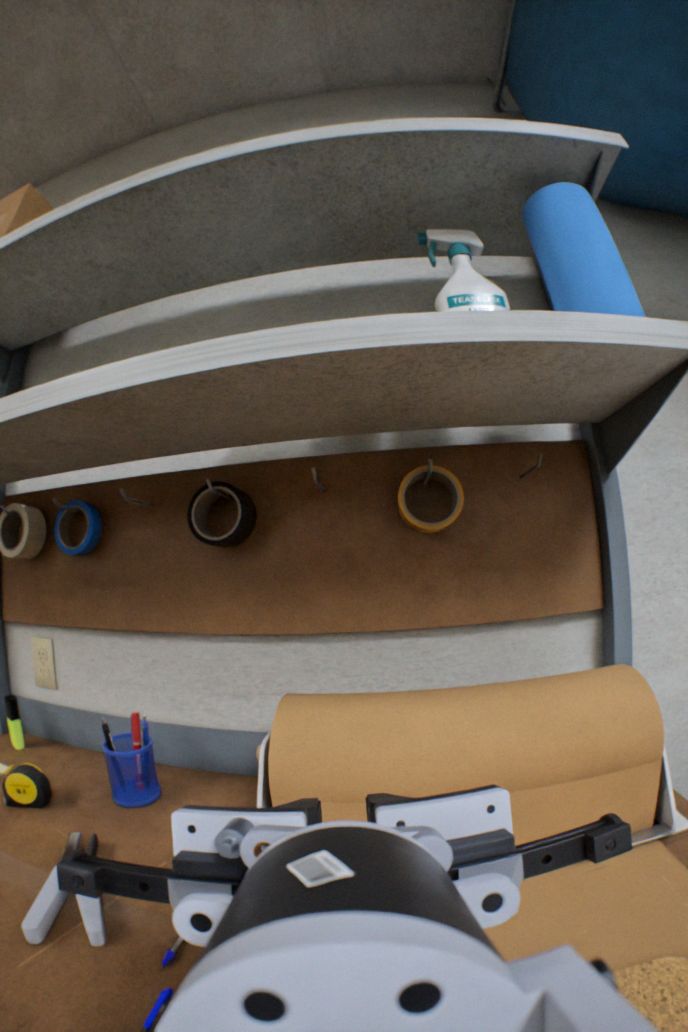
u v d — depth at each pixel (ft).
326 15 1.861
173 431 1.702
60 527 2.069
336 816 1.165
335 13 1.846
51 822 1.221
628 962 0.520
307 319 2.274
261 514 2.058
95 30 1.586
